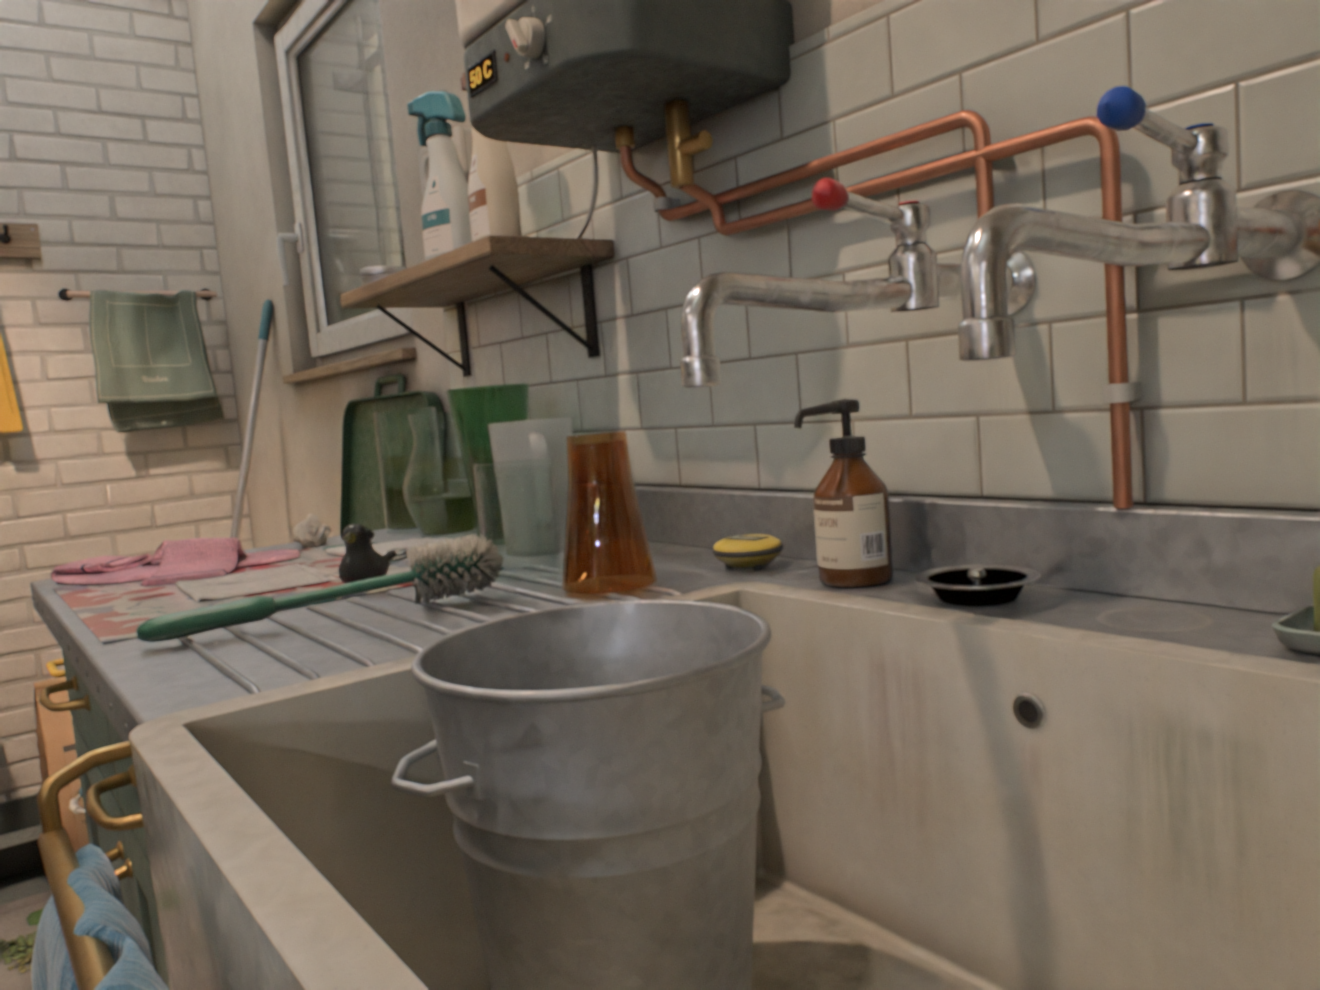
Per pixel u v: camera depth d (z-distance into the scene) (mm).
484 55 1036
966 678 715
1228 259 583
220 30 2676
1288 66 658
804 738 861
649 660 751
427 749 633
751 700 604
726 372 1155
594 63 916
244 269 2775
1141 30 731
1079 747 648
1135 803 621
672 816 561
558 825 553
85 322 2795
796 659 858
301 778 672
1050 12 785
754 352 1112
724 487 1184
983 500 879
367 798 700
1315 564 660
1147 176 740
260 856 419
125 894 1193
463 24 1056
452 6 1603
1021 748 684
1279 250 644
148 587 1225
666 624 745
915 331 929
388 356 1926
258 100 2484
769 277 675
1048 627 683
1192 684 584
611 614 756
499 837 570
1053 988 683
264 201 2547
